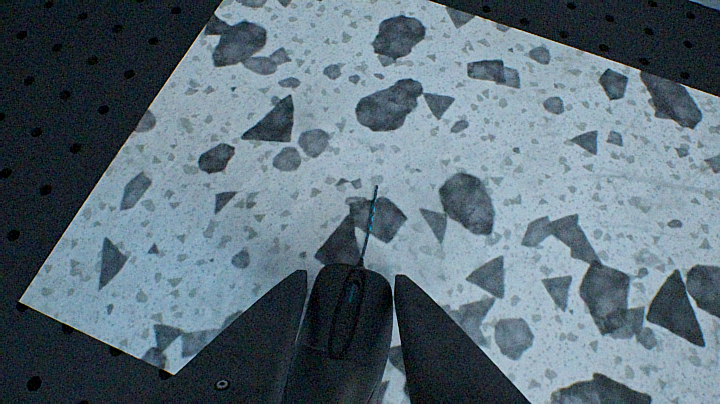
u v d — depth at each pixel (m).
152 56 0.224
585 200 0.199
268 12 0.235
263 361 0.109
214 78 0.217
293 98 0.214
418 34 0.232
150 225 0.188
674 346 0.175
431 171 0.202
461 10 0.242
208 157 0.201
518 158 0.206
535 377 0.169
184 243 0.185
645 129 0.214
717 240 0.193
